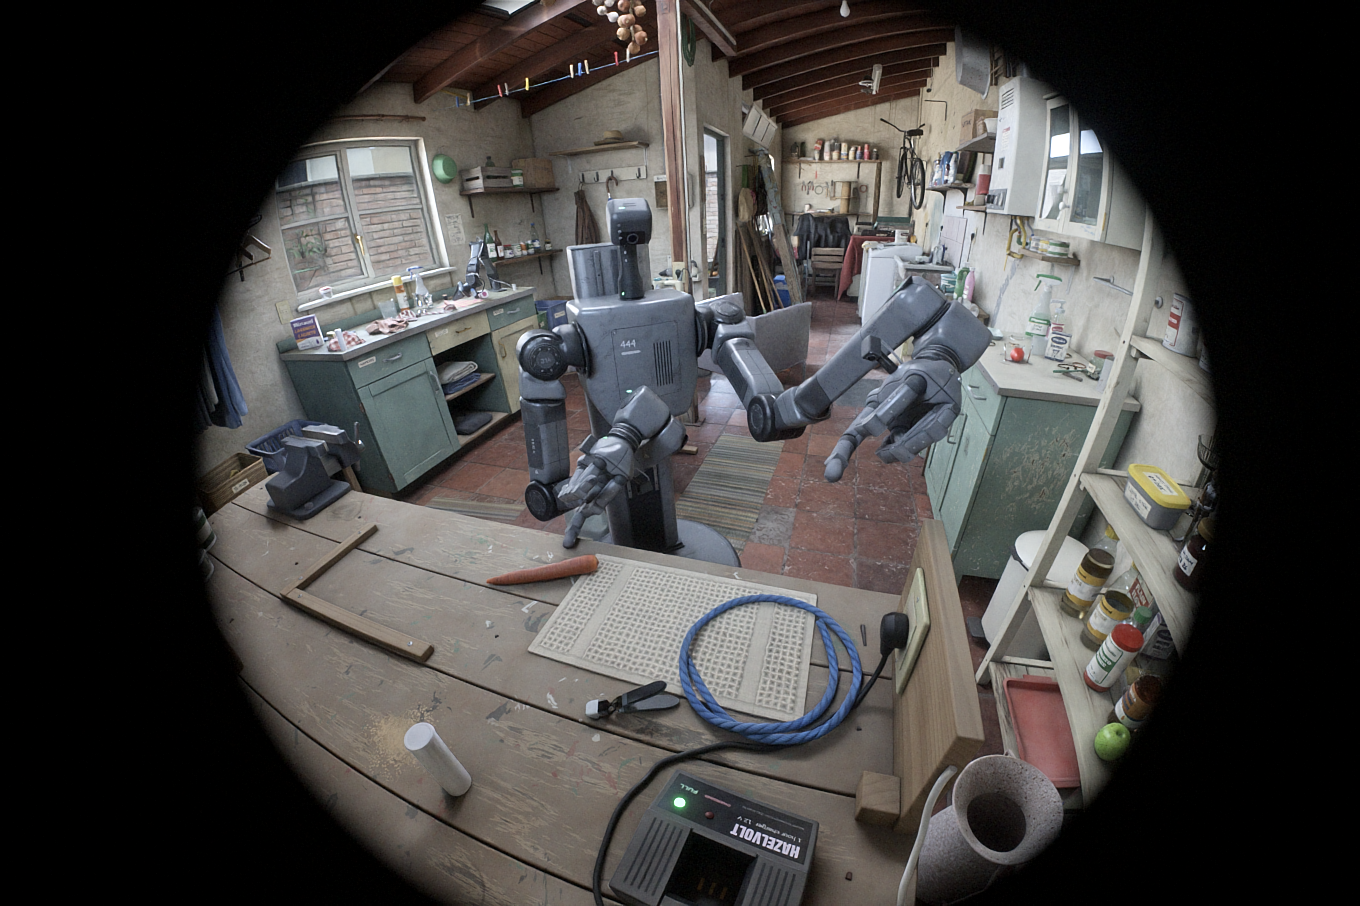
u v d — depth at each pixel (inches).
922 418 19.20
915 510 87.45
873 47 151.74
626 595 25.30
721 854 12.74
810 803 15.79
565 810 15.76
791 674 20.65
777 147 264.49
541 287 164.41
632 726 18.80
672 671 21.03
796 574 73.67
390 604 24.97
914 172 221.40
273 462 73.76
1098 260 57.53
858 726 18.33
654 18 95.61
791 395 32.89
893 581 71.33
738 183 185.63
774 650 21.82
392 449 89.88
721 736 18.32
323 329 89.77
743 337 43.00
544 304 160.32
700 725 18.78
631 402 31.61
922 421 19.03
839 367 27.47
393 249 163.84
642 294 41.00
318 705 18.94
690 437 117.85
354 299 96.63
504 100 128.51
